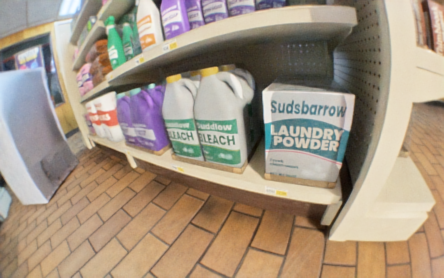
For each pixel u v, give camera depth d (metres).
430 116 0.508
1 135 0.296
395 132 0.128
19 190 0.439
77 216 0.476
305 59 0.490
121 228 0.434
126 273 0.282
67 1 1.055
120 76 0.596
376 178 0.170
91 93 0.790
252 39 0.394
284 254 0.295
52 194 0.591
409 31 0.056
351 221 0.228
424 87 0.078
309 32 0.277
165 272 0.295
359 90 0.280
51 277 0.181
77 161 0.947
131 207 0.529
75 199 0.583
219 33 0.280
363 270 0.163
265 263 0.287
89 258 0.304
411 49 0.066
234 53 0.624
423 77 0.073
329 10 0.157
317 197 0.288
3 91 0.271
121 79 0.670
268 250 0.318
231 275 0.277
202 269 0.301
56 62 1.610
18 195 0.446
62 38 0.798
